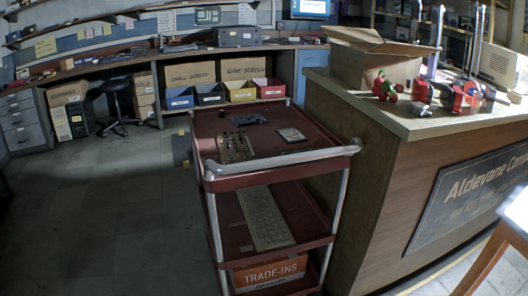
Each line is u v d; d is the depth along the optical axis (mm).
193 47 2545
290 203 1108
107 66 2240
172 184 1972
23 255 1234
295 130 939
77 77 2595
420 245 1031
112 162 2212
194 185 1969
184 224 1630
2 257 1169
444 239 1140
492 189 1101
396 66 870
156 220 1646
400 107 761
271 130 954
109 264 1313
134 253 1404
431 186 844
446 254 1357
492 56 1162
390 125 697
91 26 2528
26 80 2204
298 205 1098
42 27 2276
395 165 719
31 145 2290
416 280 1235
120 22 2636
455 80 1095
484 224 1340
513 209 385
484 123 749
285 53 3082
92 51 2656
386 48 768
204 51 2484
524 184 1392
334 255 1132
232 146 852
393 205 811
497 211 1352
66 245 1380
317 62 2920
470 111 768
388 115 701
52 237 1414
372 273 1009
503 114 802
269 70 3296
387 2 2906
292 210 1073
